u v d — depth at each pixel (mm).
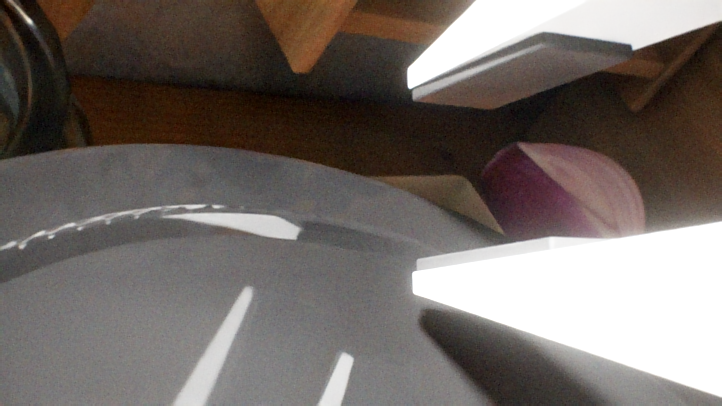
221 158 163
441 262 151
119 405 128
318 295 159
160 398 132
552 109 580
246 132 466
